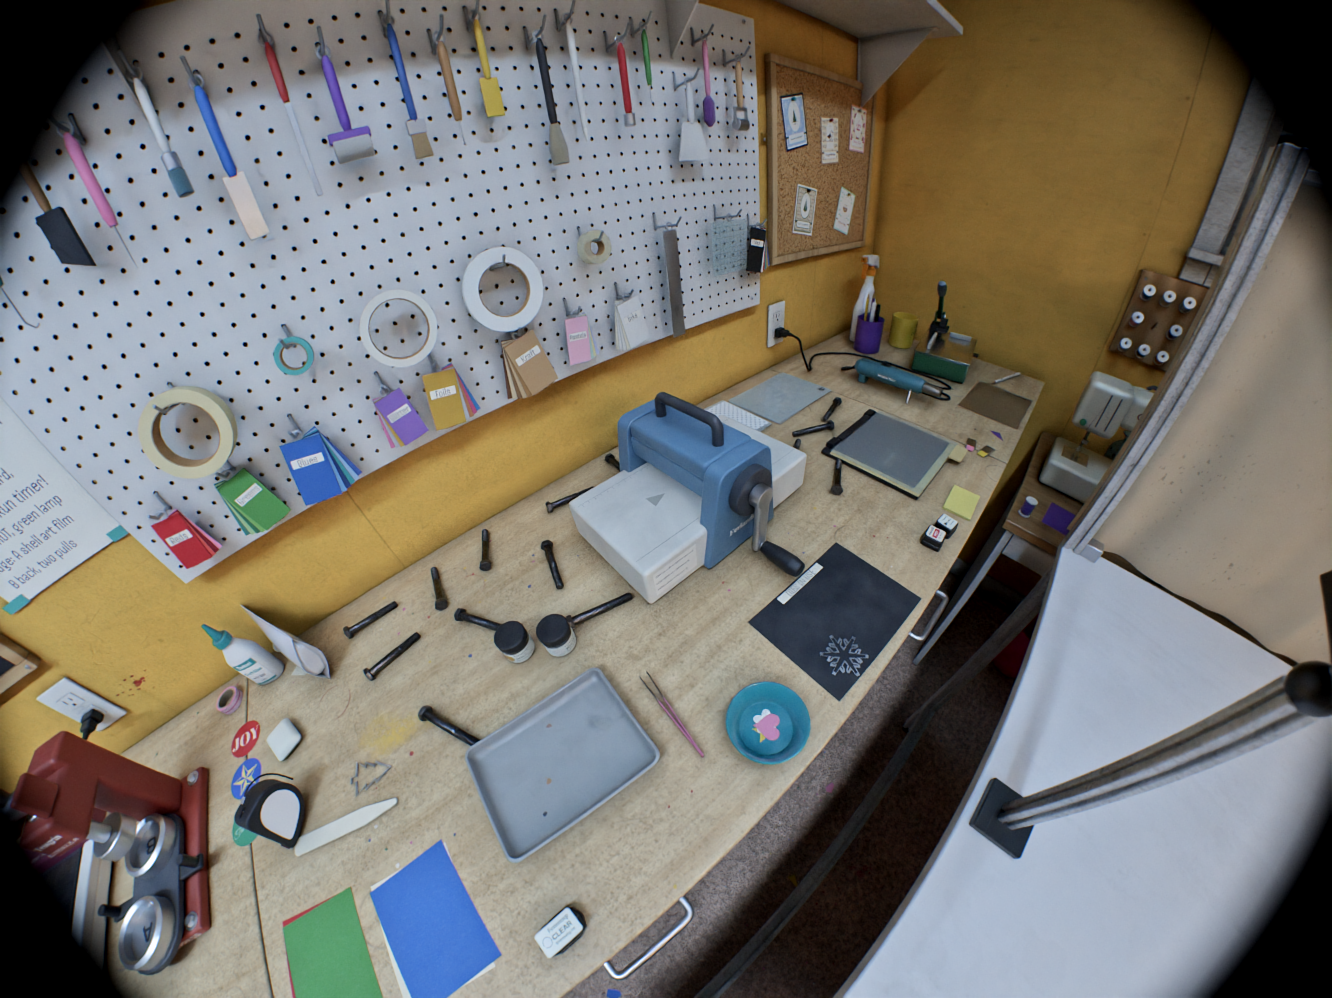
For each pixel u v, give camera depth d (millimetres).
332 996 209
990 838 282
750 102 593
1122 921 194
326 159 306
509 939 265
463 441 618
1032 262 810
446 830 340
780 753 372
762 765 373
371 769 387
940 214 929
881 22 567
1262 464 277
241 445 378
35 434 206
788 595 526
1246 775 228
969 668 789
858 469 698
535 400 672
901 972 224
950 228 930
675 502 581
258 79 223
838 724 393
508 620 543
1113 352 750
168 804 296
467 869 312
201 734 405
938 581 507
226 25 177
